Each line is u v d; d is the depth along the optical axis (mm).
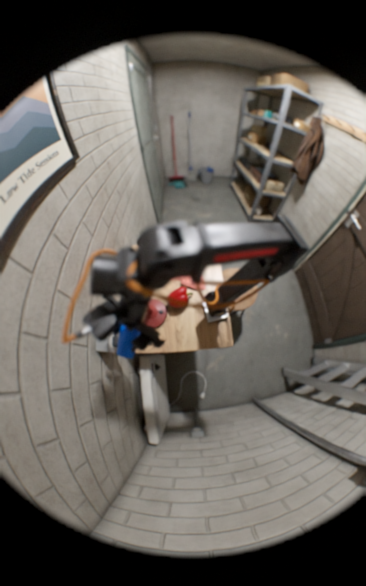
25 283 162
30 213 148
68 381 235
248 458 363
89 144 250
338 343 872
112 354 482
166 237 180
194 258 186
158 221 1614
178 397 1102
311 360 1174
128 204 703
